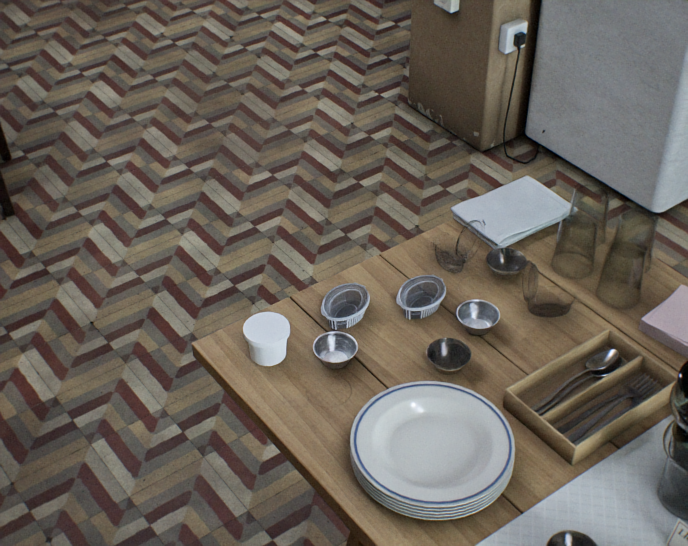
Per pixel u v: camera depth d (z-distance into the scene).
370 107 3.821
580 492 1.535
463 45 3.440
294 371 1.730
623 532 1.481
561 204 2.043
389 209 3.343
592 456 1.589
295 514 2.435
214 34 4.260
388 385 1.704
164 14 4.397
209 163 3.548
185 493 2.484
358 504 1.522
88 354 2.844
